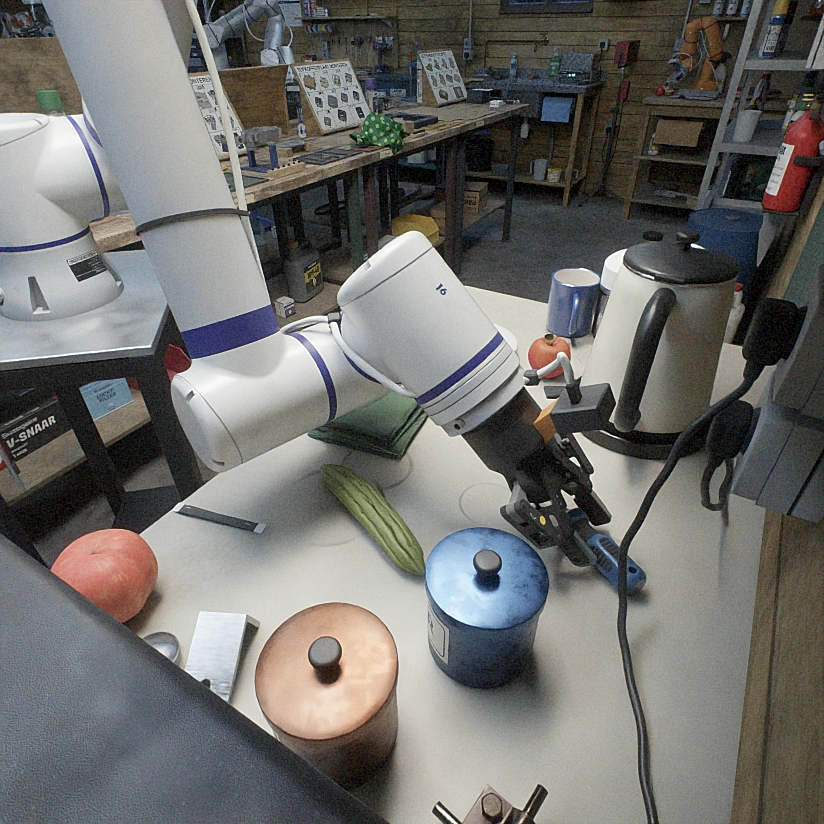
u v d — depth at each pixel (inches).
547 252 148.89
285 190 75.17
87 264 36.06
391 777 15.09
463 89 143.16
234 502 23.78
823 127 65.70
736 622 18.80
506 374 18.32
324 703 13.30
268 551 21.56
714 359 24.03
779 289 73.06
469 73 197.51
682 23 159.60
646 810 14.23
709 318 22.57
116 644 4.70
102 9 15.66
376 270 17.41
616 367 24.91
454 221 128.46
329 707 13.22
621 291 23.95
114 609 17.61
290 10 220.78
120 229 57.98
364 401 22.41
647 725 16.11
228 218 18.31
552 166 199.00
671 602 19.47
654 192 170.45
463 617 15.19
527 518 18.53
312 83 101.87
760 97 105.31
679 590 19.87
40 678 4.45
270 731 16.10
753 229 90.60
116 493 58.45
